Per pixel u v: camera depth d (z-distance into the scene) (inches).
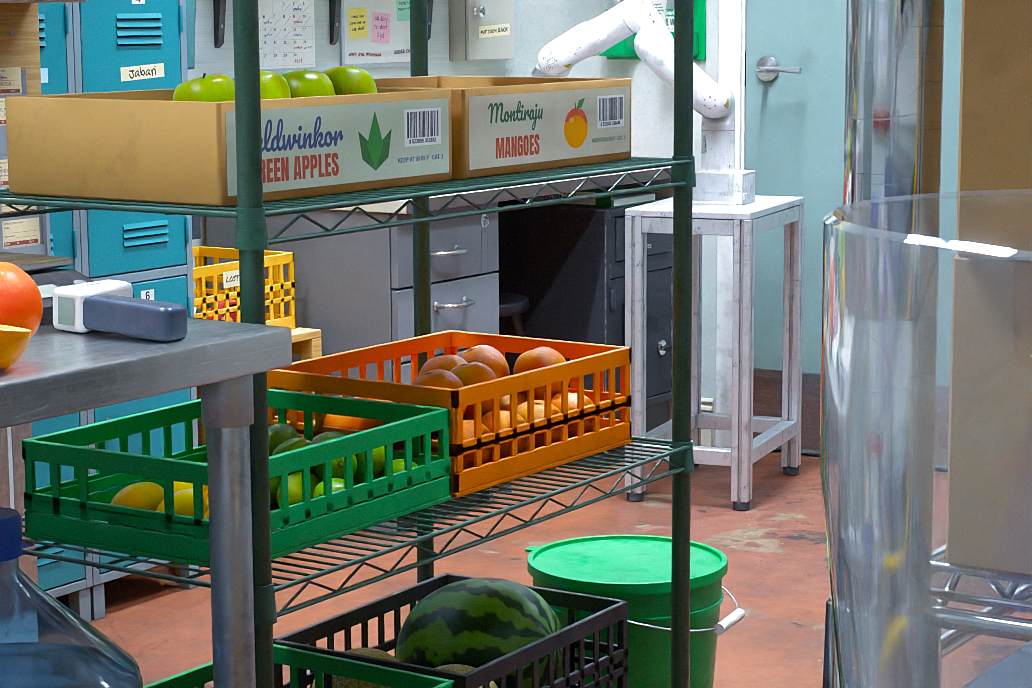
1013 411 23.72
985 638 160.59
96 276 163.57
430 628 114.32
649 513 200.91
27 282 75.35
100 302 79.64
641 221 201.43
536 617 113.88
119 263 165.49
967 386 23.99
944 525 195.62
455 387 106.55
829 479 214.94
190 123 87.87
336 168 93.29
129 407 167.64
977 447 24.02
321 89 95.49
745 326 198.92
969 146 23.36
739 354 199.76
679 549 116.47
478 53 231.01
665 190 228.77
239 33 83.89
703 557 130.07
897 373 22.29
